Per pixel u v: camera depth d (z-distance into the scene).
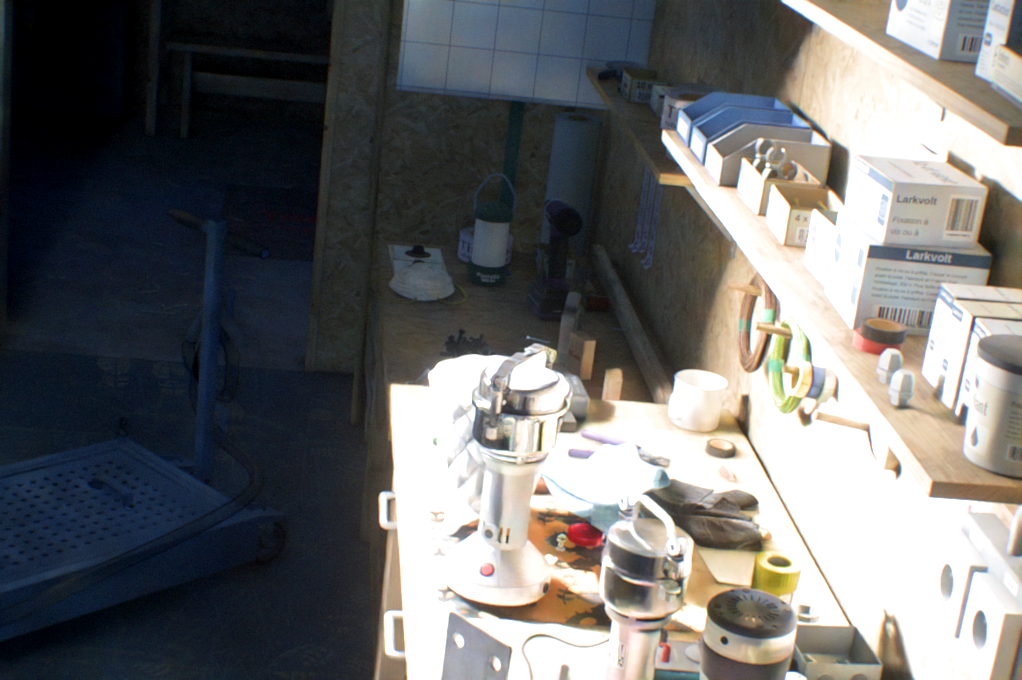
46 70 7.917
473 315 3.683
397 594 2.973
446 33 3.868
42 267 6.009
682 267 3.520
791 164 2.455
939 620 2.015
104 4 7.835
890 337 1.833
